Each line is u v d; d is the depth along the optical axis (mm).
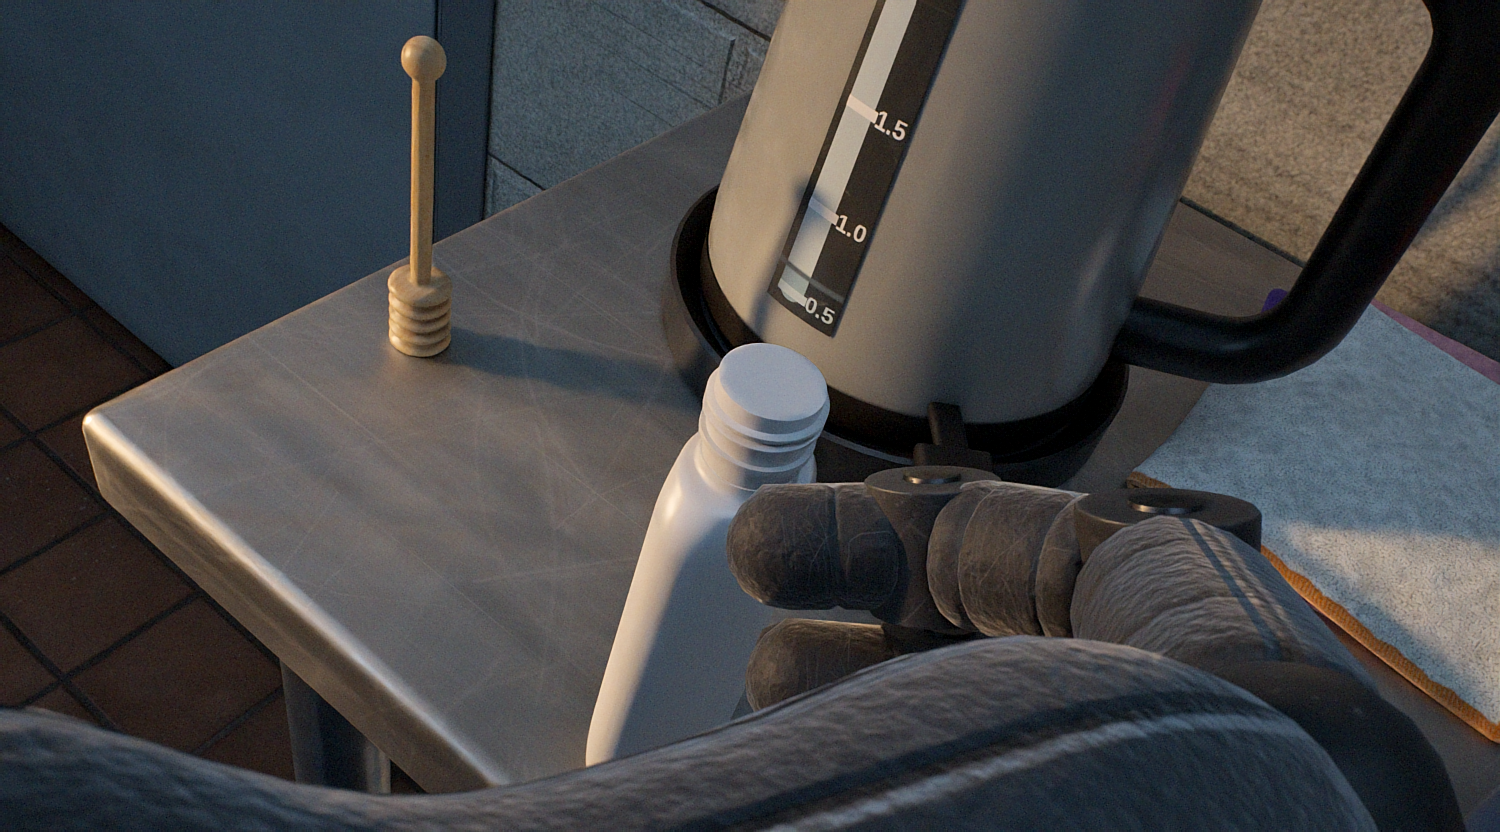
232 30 1031
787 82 353
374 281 415
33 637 1208
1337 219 345
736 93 736
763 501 129
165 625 1249
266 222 1162
